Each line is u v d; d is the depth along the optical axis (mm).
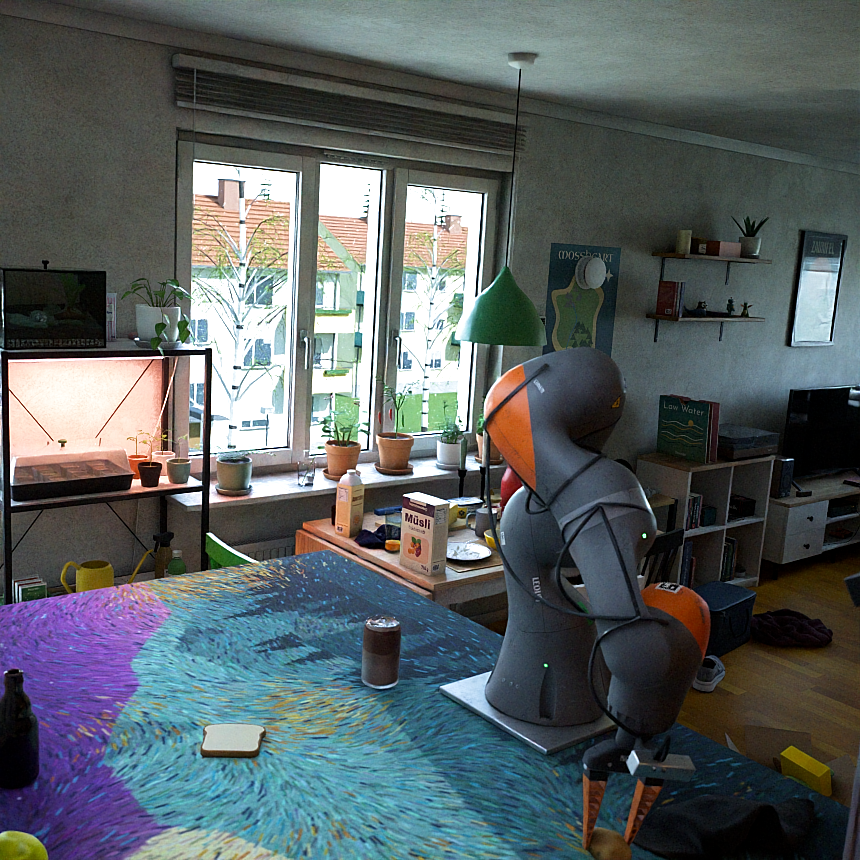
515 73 3770
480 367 4569
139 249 3388
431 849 1445
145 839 1426
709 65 3395
